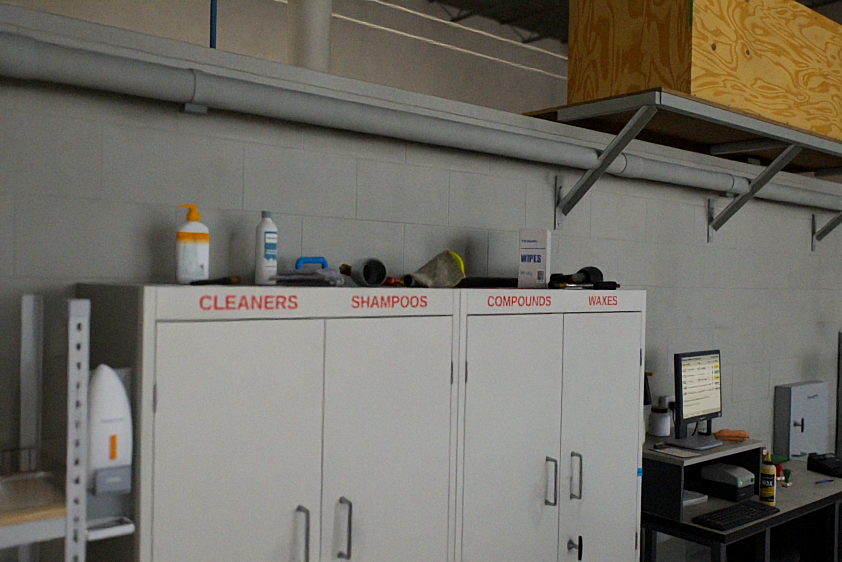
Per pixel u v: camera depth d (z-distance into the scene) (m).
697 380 3.342
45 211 1.979
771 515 3.197
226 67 2.282
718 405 3.460
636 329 2.824
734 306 4.165
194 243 2.086
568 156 2.954
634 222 3.577
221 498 1.805
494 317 2.360
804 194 4.199
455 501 2.278
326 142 2.509
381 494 2.101
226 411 1.808
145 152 2.138
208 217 2.258
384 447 2.104
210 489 1.787
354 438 2.041
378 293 2.079
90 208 2.049
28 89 1.947
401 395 2.137
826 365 4.903
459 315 2.272
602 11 3.432
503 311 2.384
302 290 1.930
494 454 2.374
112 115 2.079
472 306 2.300
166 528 1.723
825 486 3.675
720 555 2.979
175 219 2.197
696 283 3.923
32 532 1.513
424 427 2.193
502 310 2.381
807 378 4.738
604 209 3.433
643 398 2.904
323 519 1.985
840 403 4.991
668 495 3.128
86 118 2.037
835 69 3.940
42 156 1.972
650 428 3.578
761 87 3.464
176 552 1.739
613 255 3.483
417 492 2.182
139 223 2.132
